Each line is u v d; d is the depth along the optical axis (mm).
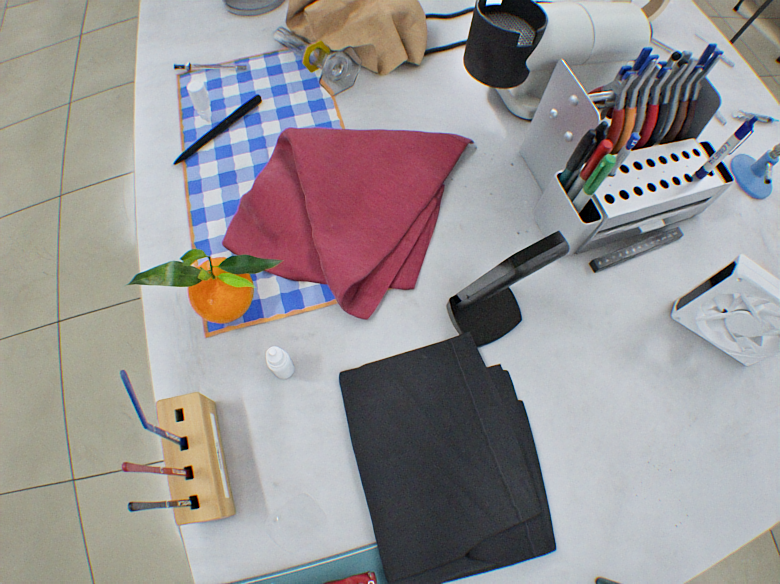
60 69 1582
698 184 451
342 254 460
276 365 392
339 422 419
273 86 564
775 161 516
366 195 490
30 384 1123
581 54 482
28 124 1468
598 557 383
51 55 1617
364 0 556
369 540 382
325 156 485
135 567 979
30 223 1311
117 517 1021
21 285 1230
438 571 362
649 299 484
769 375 459
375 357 444
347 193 482
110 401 1130
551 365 450
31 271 1249
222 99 553
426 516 384
